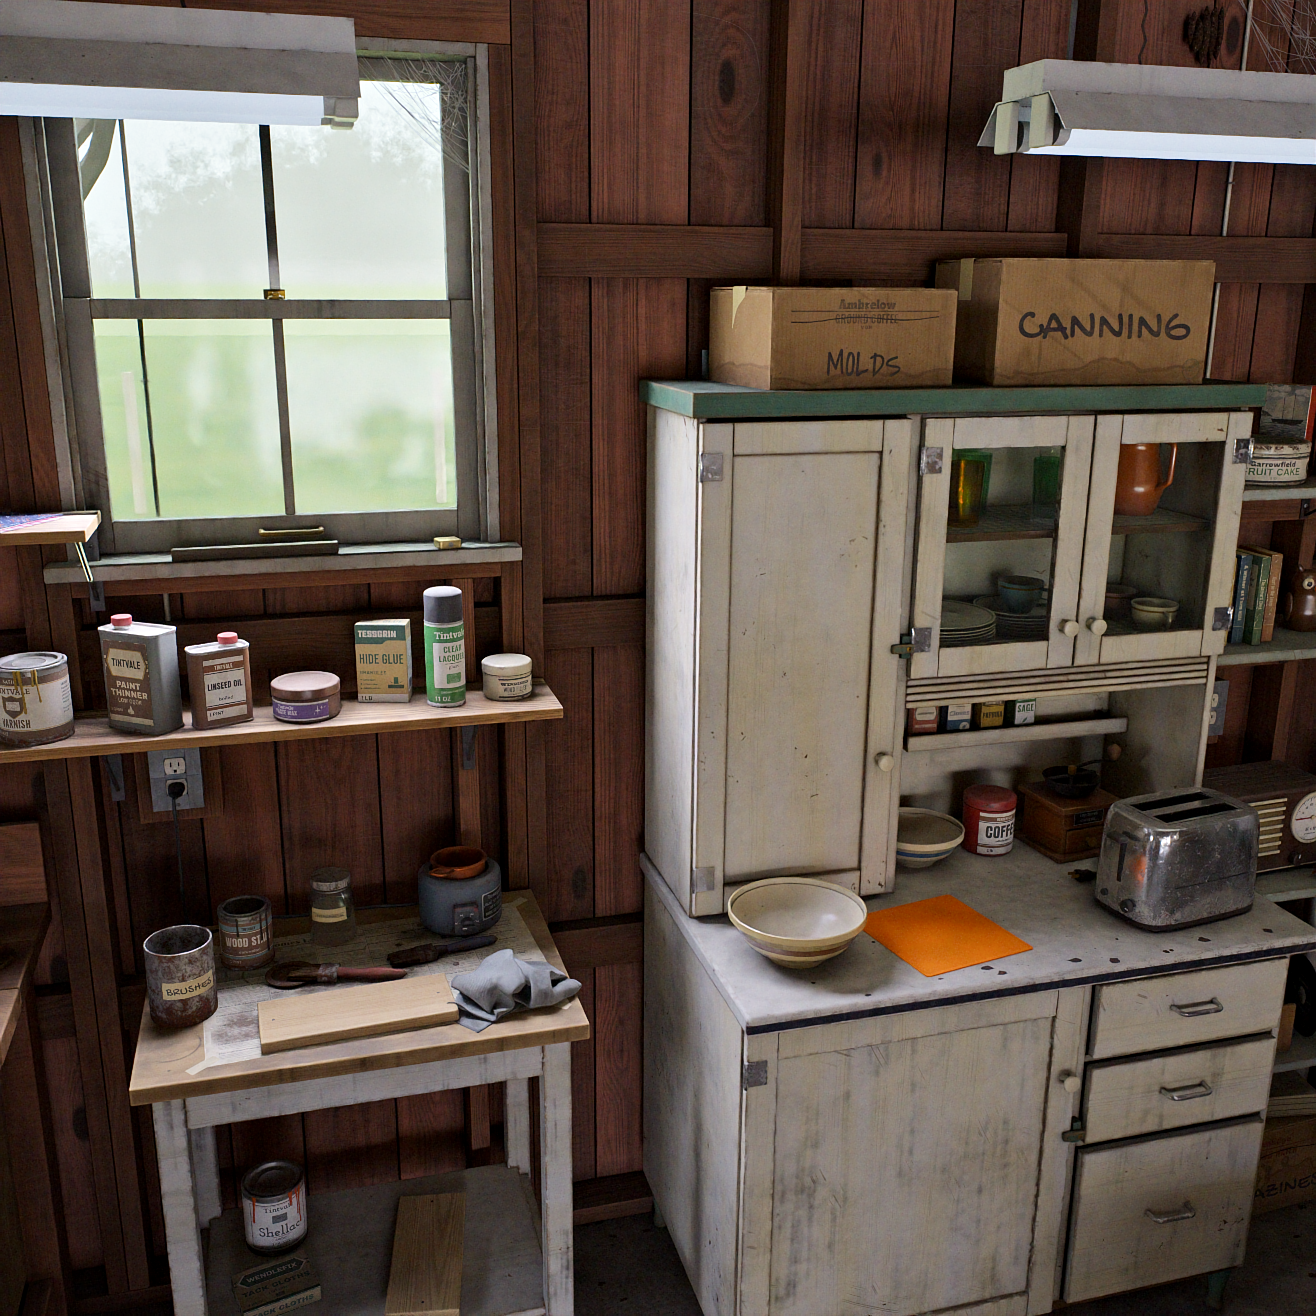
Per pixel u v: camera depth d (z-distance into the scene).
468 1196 2.516
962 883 2.463
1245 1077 2.372
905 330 2.165
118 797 2.286
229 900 2.251
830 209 2.462
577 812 2.640
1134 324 2.261
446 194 2.255
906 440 2.174
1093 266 2.217
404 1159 2.738
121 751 2.078
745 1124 2.099
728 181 2.396
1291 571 2.875
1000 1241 2.322
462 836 2.489
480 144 2.180
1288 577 2.885
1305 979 2.834
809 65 2.383
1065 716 2.776
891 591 2.238
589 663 2.565
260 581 2.265
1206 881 2.279
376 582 2.321
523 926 2.381
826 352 2.125
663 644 2.362
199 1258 2.018
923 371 2.197
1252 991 2.322
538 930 2.367
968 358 2.316
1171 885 2.252
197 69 1.254
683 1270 2.660
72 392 2.133
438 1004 2.083
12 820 2.345
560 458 2.445
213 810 2.346
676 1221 2.544
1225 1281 2.541
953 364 2.375
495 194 2.207
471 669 2.409
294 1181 2.364
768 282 2.435
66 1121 2.517
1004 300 2.199
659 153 2.352
